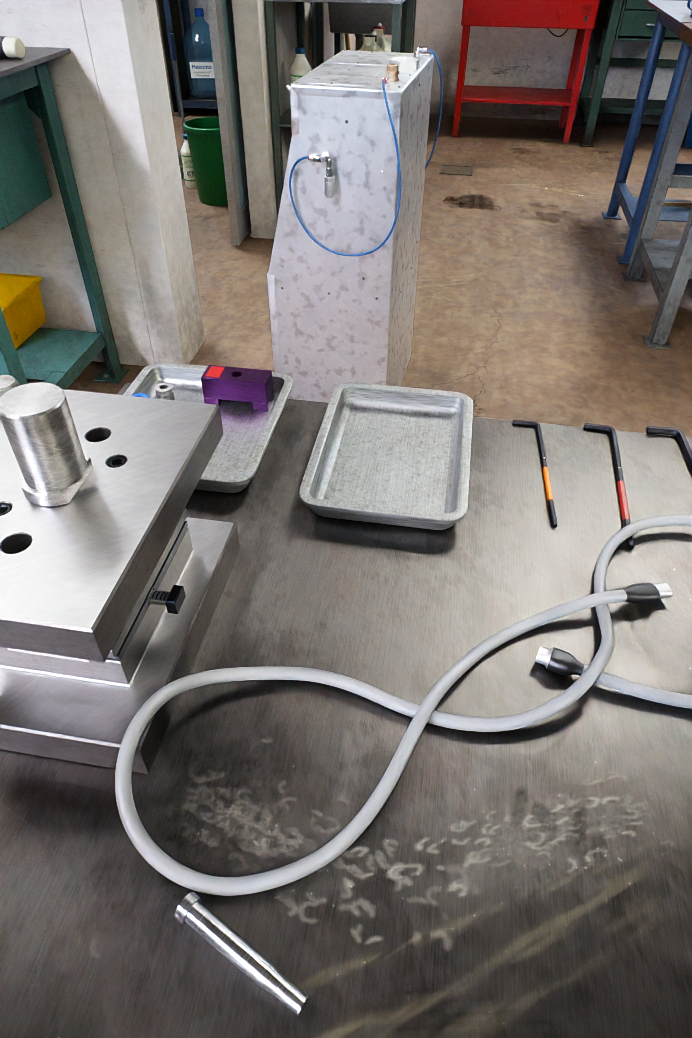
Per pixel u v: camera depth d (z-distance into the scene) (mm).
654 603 471
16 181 1617
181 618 423
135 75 1631
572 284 2661
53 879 336
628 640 447
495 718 393
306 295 1689
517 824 357
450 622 458
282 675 416
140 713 363
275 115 2737
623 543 515
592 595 455
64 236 1929
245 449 594
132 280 1984
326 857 336
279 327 1766
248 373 632
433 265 2794
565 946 316
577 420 1962
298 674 416
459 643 445
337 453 590
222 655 437
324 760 384
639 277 2684
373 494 550
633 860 344
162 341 2105
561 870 341
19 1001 299
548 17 3828
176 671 401
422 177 1825
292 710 407
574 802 365
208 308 2491
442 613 463
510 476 574
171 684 382
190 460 384
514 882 336
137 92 1651
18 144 1609
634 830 355
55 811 362
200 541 474
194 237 3015
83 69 1636
